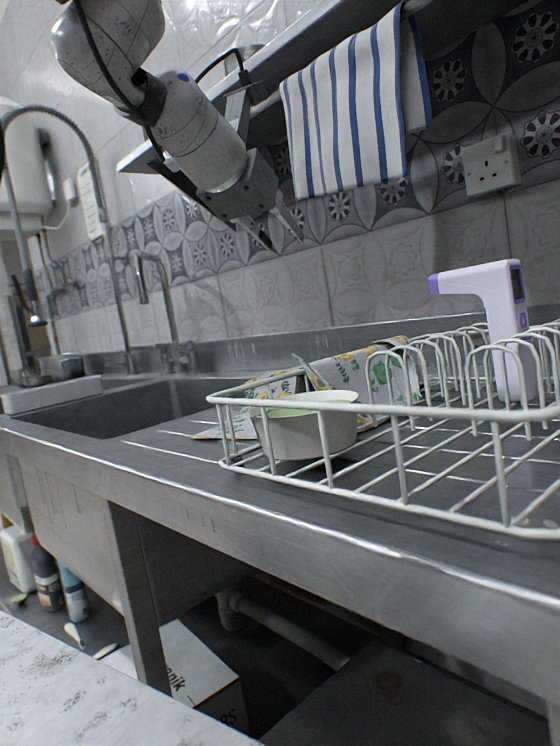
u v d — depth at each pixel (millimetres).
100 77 437
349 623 1350
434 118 947
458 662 1153
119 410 1503
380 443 556
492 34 844
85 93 1982
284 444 482
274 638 1338
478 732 773
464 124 907
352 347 1170
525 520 332
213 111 525
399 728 802
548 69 794
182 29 1454
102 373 2328
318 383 577
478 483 404
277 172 1281
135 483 588
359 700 870
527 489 377
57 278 2348
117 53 433
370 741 787
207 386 1481
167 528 877
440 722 801
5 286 3862
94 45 403
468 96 893
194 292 1673
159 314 1878
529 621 249
